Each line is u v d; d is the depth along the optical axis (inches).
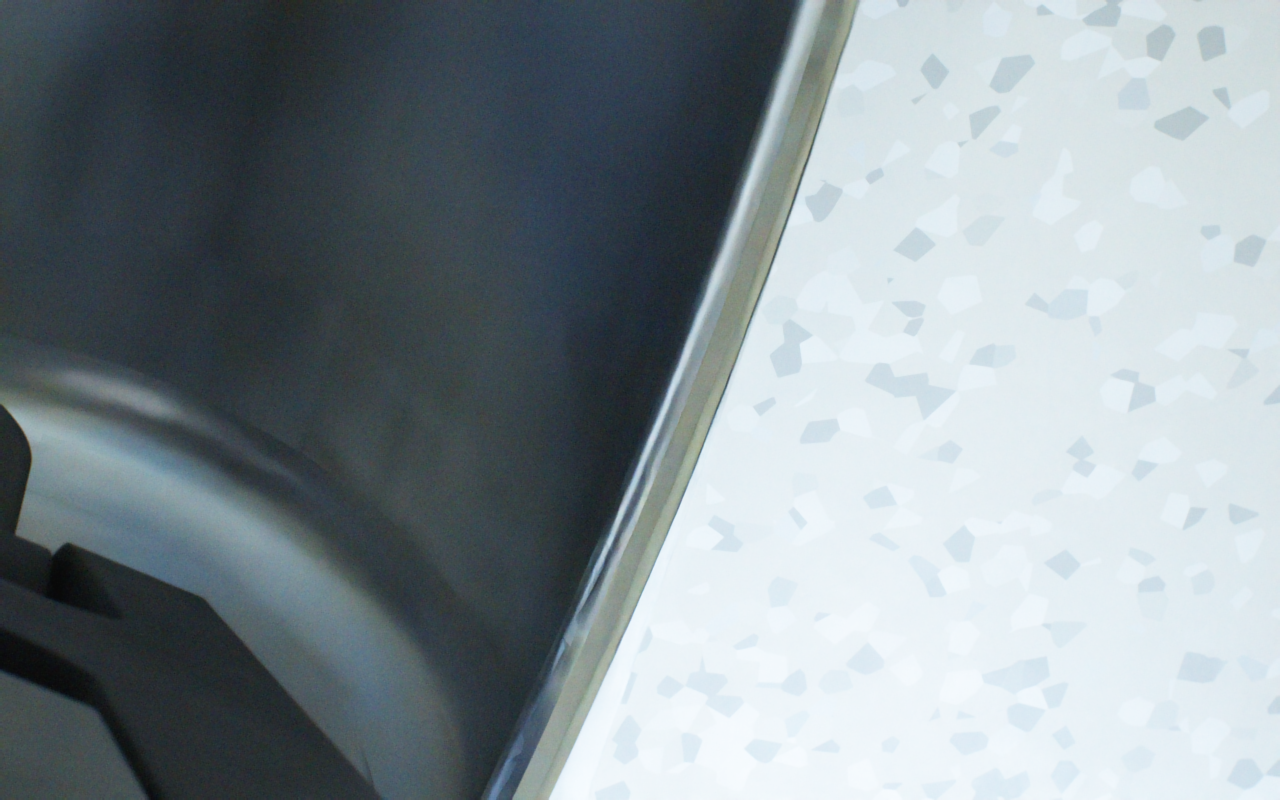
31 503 7.29
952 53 7.48
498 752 6.80
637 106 6.44
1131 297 7.88
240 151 7.12
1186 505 8.21
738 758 8.43
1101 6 7.47
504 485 6.89
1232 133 7.69
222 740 3.16
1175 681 8.49
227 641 4.08
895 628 8.29
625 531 5.77
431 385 7.05
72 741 2.76
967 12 7.43
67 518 7.29
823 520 8.09
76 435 7.43
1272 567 8.35
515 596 6.84
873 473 8.04
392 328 7.09
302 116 7.04
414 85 6.89
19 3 7.02
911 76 7.50
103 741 2.84
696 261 6.07
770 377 7.86
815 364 7.86
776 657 8.28
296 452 7.33
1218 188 7.76
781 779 8.48
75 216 7.26
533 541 6.78
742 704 8.34
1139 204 7.75
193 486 7.40
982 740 8.51
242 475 7.39
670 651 8.23
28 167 7.21
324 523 7.31
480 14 6.75
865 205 7.65
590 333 6.59
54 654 3.26
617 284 6.49
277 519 7.35
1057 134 7.63
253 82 7.05
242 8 6.99
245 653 4.03
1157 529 8.24
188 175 7.18
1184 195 7.76
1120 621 8.37
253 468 7.38
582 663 5.81
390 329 7.09
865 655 8.32
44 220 7.27
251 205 7.17
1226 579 8.35
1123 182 7.72
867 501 8.08
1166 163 7.71
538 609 6.72
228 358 7.33
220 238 7.22
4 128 7.16
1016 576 8.26
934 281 7.78
